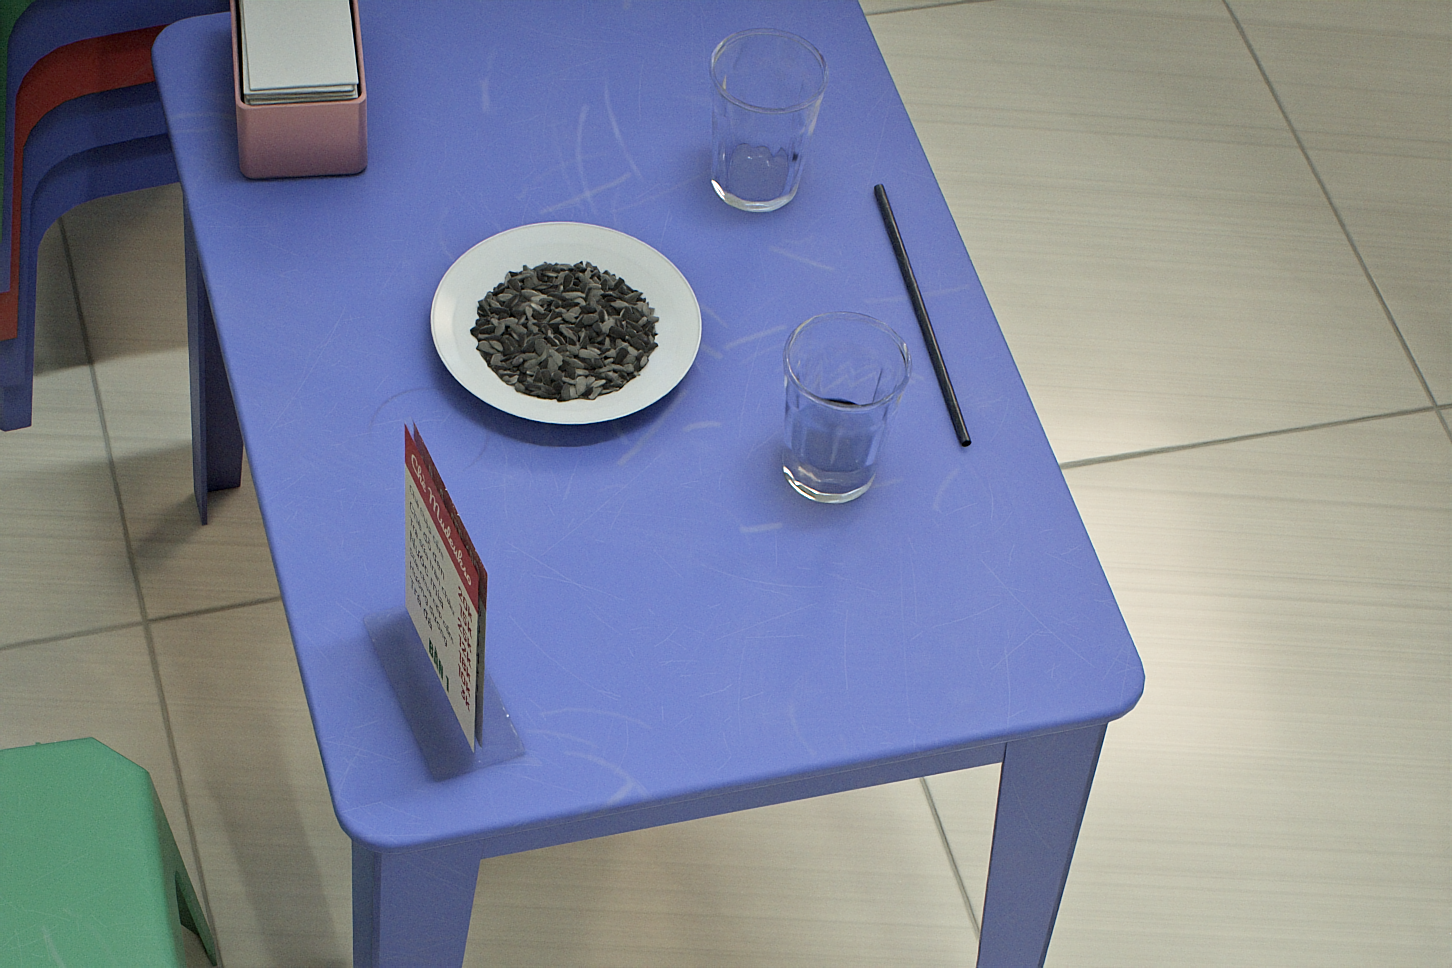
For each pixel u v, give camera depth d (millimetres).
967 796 2112
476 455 1654
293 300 1704
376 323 1699
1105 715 1593
